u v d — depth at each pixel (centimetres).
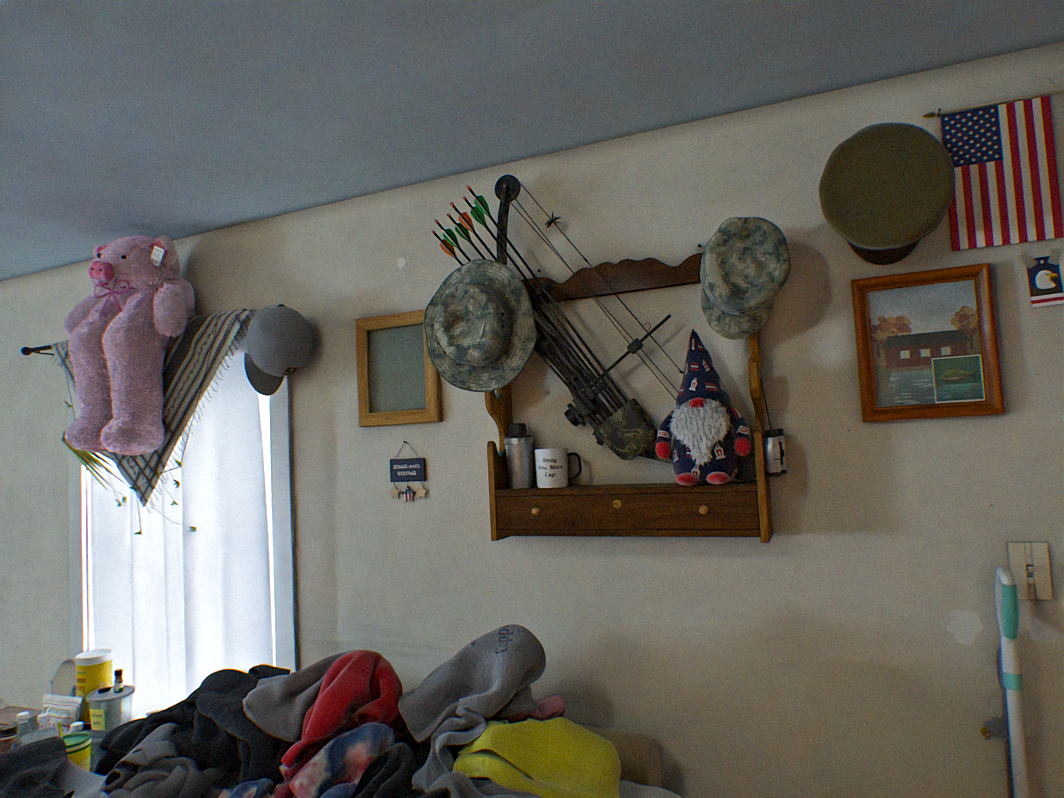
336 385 207.8
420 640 192.4
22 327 270.4
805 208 157.6
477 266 171.5
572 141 176.7
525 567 180.9
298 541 210.9
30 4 112.6
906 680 145.3
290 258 217.2
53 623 255.1
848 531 151.1
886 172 139.7
